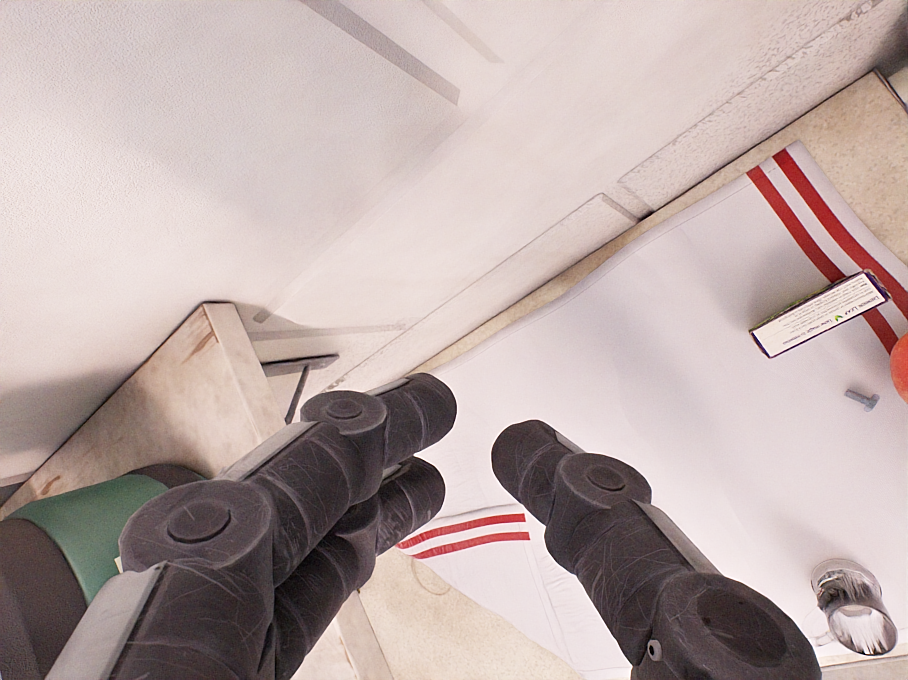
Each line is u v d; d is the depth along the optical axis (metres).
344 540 0.098
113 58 0.129
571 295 0.559
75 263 0.191
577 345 0.560
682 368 0.508
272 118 0.170
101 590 0.058
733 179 0.475
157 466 0.262
